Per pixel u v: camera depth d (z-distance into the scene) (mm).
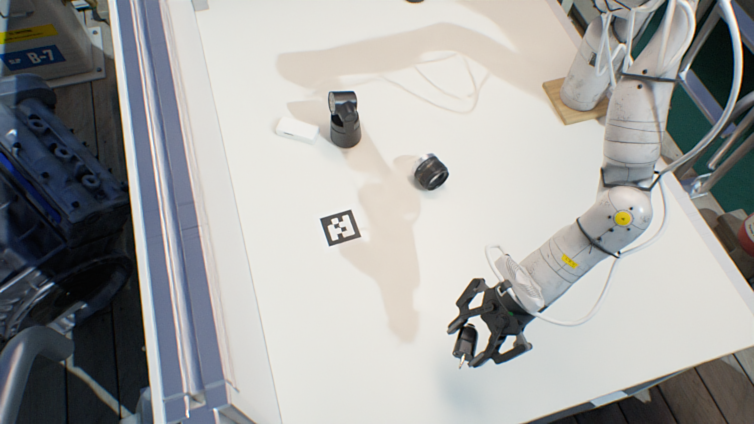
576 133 1244
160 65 465
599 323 1028
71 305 1652
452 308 1033
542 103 1284
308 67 1318
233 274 807
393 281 1056
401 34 1381
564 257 750
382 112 1258
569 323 737
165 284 370
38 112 1453
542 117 1264
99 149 2073
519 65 1341
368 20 1402
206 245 393
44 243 1474
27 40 2029
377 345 995
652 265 1089
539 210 1143
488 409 947
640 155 682
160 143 437
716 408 1679
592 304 1046
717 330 1029
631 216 686
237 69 1308
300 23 1389
